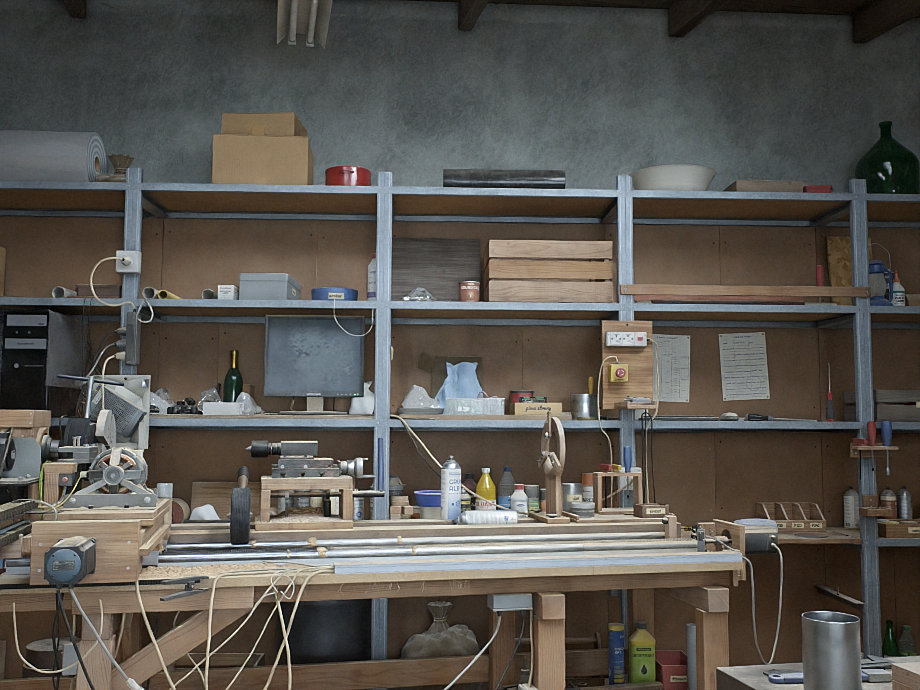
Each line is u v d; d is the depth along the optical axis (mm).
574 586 2692
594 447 3948
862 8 4094
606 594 3897
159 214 3882
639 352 3553
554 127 4091
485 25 4118
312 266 3965
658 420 3754
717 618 2751
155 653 2394
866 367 3597
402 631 3851
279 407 3909
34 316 3457
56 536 2174
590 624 3884
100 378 3467
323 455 3899
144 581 2362
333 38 4085
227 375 3811
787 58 4161
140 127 4016
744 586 3923
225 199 3729
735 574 2786
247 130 3683
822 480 3977
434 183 4048
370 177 3794
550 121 4092
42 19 4040
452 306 3551
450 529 2963
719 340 4008
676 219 4049
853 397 3840
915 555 3964
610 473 3326
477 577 2553
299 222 3979
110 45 4042
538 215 3991
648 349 3555
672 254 4033
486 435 3934
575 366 3974
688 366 3993
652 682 3064
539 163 4074
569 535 2999
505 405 3948
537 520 3244
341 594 2546
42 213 3940
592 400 3692
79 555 2046
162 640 2400
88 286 3546
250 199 3727
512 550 2719
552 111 4097
